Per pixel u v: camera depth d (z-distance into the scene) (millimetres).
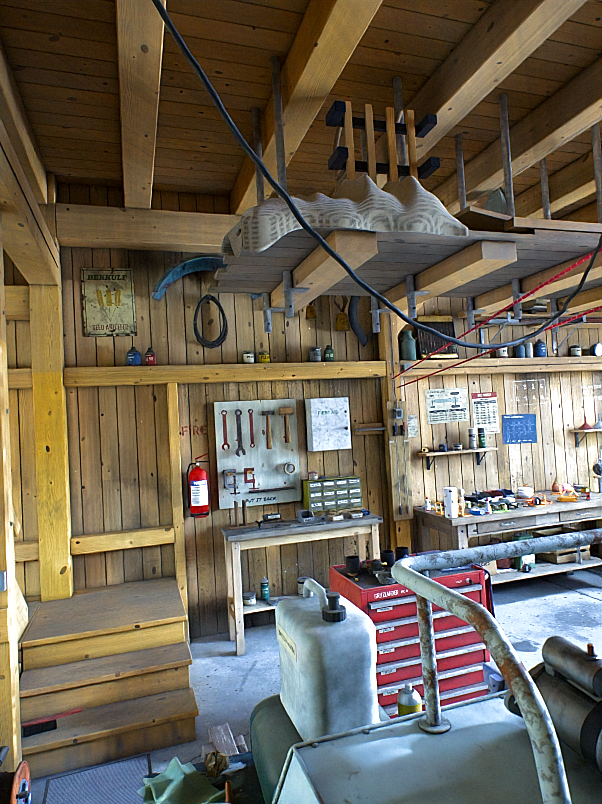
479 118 3591
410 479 4815
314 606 1318
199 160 3944
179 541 4194
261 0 2479
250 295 4612
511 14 2451
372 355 4943
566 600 4672
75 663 3164
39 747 2648
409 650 2716
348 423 4668
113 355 4239
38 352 3890
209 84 618
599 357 5603
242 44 2762
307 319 4700
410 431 5018
